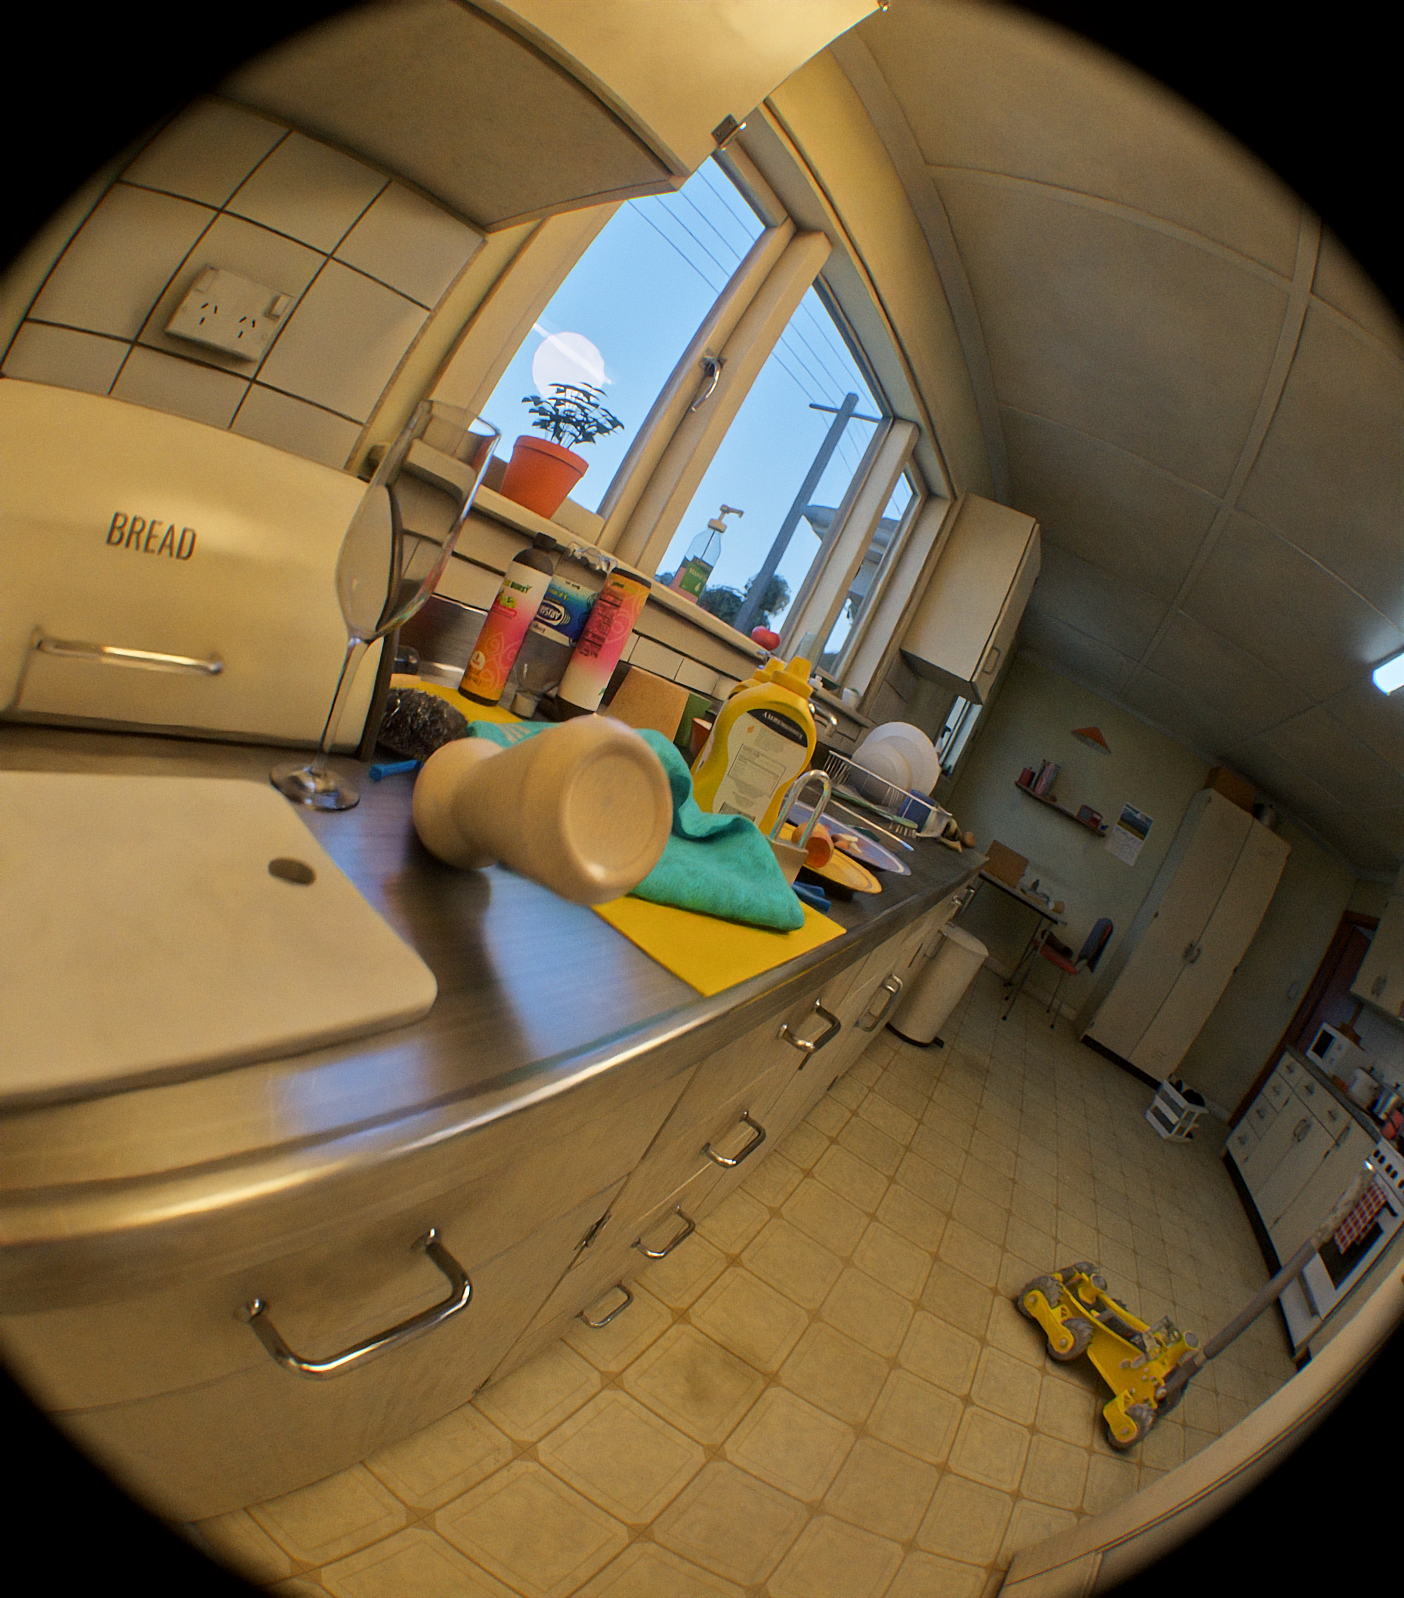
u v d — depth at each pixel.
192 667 0.238
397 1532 0.321
